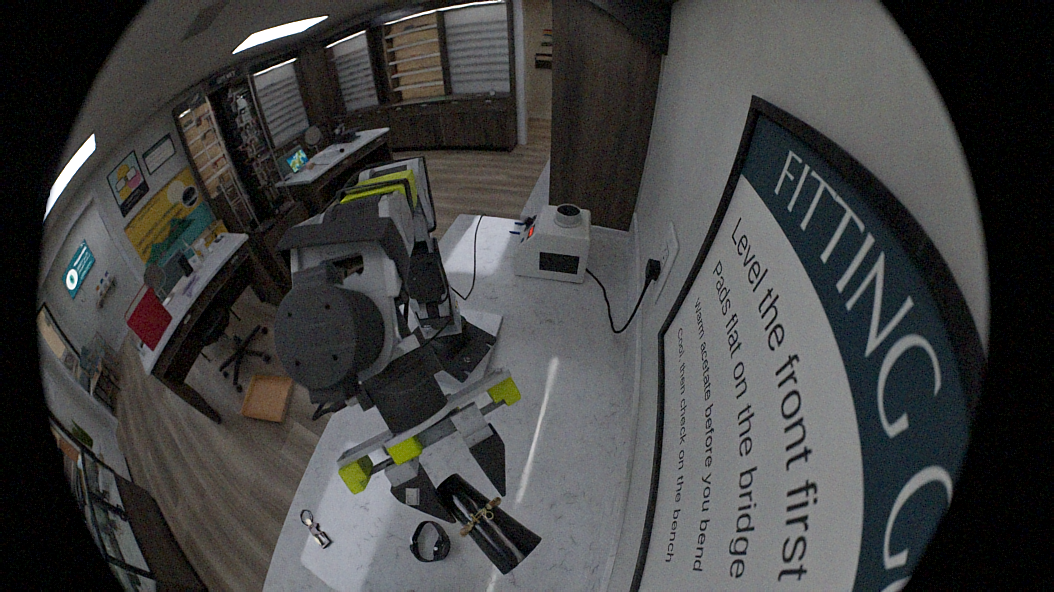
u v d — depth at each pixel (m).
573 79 0.620
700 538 0.146
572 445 0.516
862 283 0.066
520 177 3.145
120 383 1.259
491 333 0.668
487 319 0.694
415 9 2.354
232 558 0.725
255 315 1.966
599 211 0.912
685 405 0.263
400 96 3.601
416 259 0.426
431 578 0.356
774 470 0.104
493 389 0.232
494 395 0.232
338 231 0.161
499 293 0.771
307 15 1.544
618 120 0.672
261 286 1.843
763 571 0.070
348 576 0.336
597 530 0.409
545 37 3.705
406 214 0.218
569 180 0.861
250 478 1.113
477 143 3.648
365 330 0.144
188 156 1.738
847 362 0.071
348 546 0.377
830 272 0.091
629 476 0.384
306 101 3.321
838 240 0.083
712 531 0.136
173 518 0.684
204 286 1.155
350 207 0.196
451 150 3.881
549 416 0.557
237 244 1.368
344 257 0.179
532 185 3.005
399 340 0.188
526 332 0.689
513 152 3.688
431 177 3.282
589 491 0.457
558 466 0.492
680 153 0.407
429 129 3.617
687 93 0.349
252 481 1.104
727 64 0.194
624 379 0.577
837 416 0.070
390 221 0.170
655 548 0.205
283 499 1.080
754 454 0.129
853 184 0.065
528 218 0.756
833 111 0.068
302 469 1.215
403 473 0.192
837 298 0.084
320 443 0.511
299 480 1.170
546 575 0.362
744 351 0.175
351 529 0.401
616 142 0.723
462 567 0.373
